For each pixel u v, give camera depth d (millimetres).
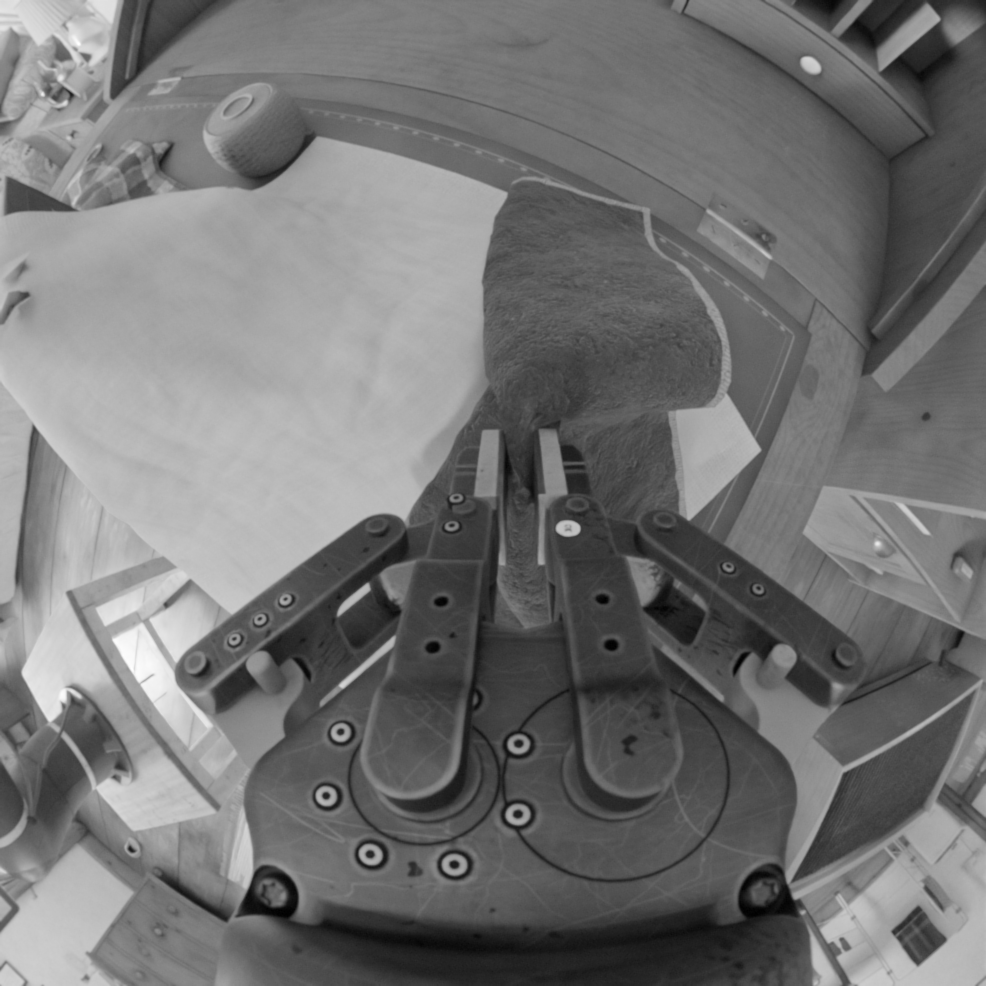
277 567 205
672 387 123
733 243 191
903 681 942
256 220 132
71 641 424
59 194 177
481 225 179
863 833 762
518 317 134
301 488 176
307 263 147
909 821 746
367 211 181
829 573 992
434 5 165
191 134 179
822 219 186
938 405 333
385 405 145
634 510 188
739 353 199
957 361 300
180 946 808
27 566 1015
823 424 203
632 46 171
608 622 63
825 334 197
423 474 184
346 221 169
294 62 173
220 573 208
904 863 958
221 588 215
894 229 174
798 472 206
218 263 118
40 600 1030
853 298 193
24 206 59
